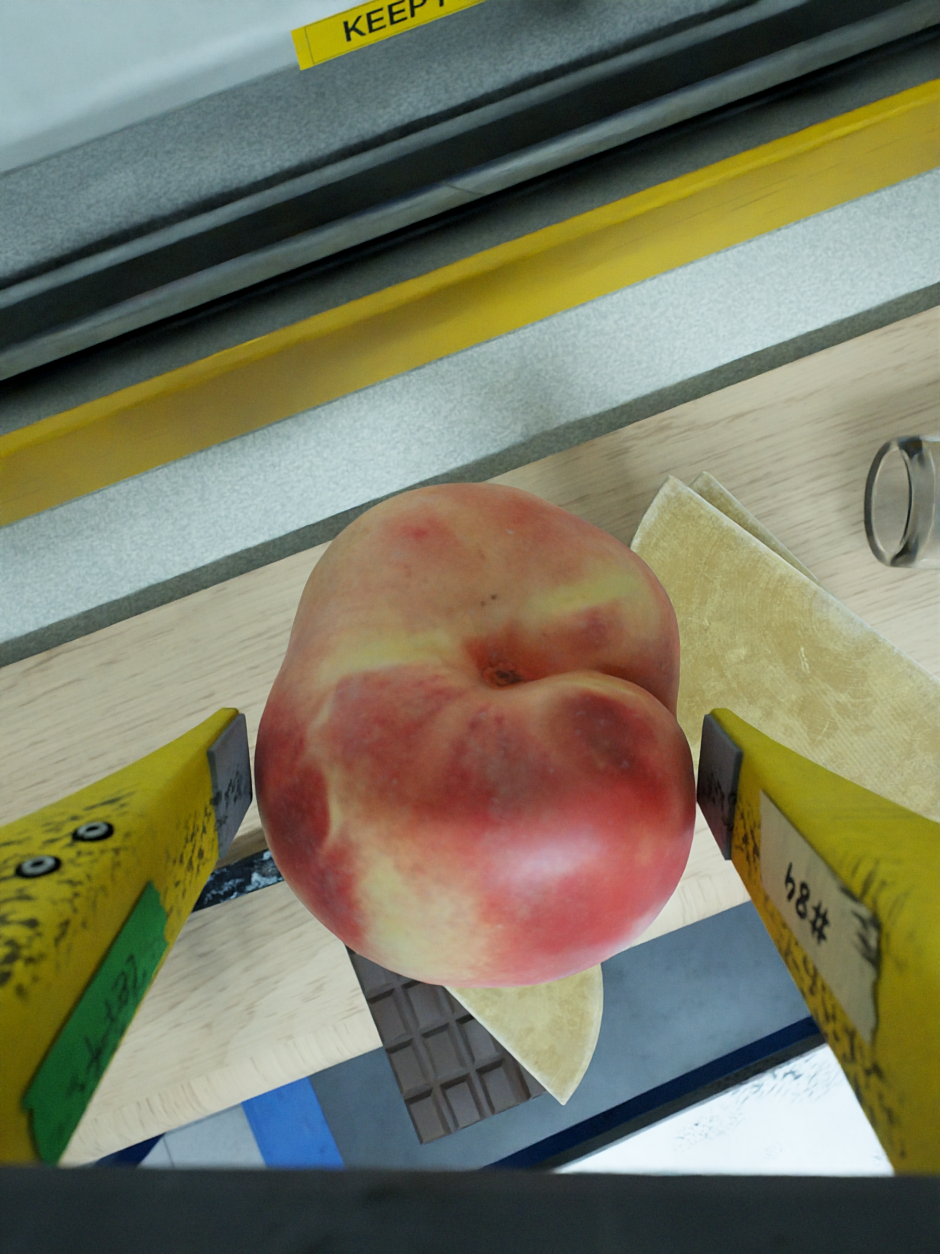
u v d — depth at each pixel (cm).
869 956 8.4
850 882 9.0
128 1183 5.0
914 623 40.6
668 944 103.9
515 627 13.9
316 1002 39.4
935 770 23.2
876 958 8.2
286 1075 39.7
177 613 41.6
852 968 8.7
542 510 14.7
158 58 33.1
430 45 48.1
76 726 41.1
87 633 44.4
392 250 48.1
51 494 39.7
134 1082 39.2
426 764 11.8
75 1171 5.2
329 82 48.0
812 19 43.1
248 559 44.3
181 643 41.5
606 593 14.0
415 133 47.2
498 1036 35.0
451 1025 38.3
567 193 47.1
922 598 40.7
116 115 34.1
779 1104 43.4
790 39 42.5
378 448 43.6
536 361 43.5
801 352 44.9
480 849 11.7
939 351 42.1
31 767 41.0
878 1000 8.2
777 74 43.3
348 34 34.5
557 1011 35.4
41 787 40.9
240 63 34.0
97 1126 39.1
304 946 39.7
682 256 40.6
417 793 11.8
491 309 38.5
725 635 24.9
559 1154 44.7
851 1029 8.8
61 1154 8.1
